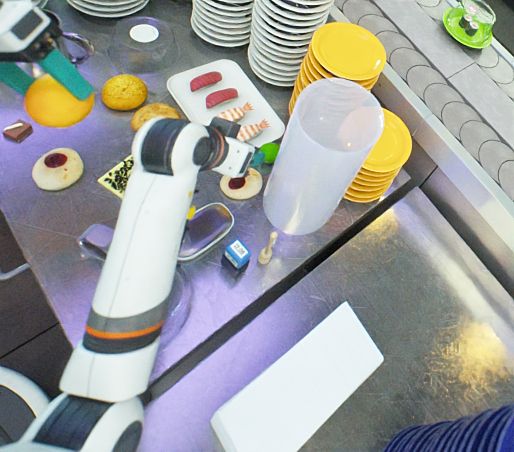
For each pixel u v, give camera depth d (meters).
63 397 0.469
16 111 0.765
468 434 0.480
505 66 1.195
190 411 0.617
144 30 0.907
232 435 0.559
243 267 0.728
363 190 0.875
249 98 0.973
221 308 0.709
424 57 1.076
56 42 0.777
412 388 0.750
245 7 0.950
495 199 0.884
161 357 0.640
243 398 0.586
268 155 0.872
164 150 0.513
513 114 1.074
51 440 0.435
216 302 0.711
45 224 0.682
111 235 0.664
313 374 0.636
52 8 0.917
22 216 0.677
